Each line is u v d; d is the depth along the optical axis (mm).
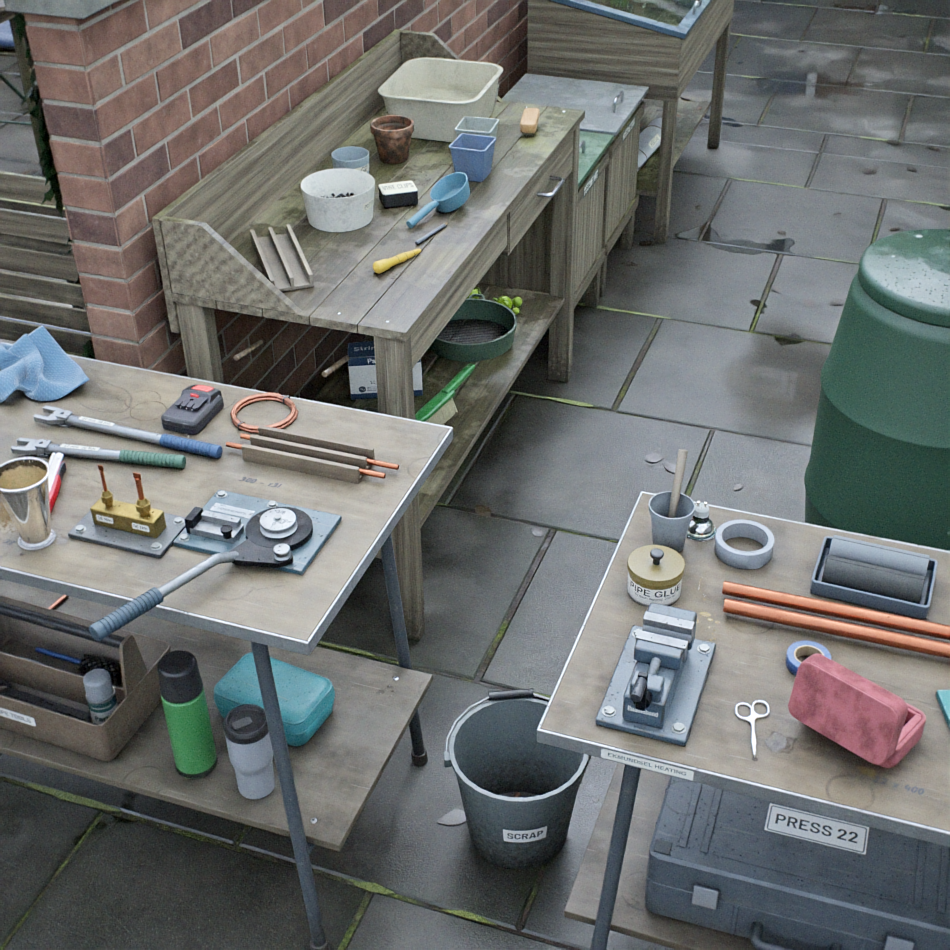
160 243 2767
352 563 2093
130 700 2501
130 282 2791
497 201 3190
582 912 2222
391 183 3183
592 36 4570
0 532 2167
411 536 3007
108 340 2891
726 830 2170
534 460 3803
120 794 2825
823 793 1784
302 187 3075
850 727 1790
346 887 2626
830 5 7264
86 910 2589
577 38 4592
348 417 2433
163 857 2690
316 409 2456
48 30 2495
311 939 2497
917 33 6859
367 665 2705
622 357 4262
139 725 2564
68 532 2165
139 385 2531
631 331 4397
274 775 2471
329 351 3829
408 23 3927
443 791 2821
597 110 4381
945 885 2076
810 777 1807
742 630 2046
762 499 3641
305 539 2113
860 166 5481
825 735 1823
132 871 2663
